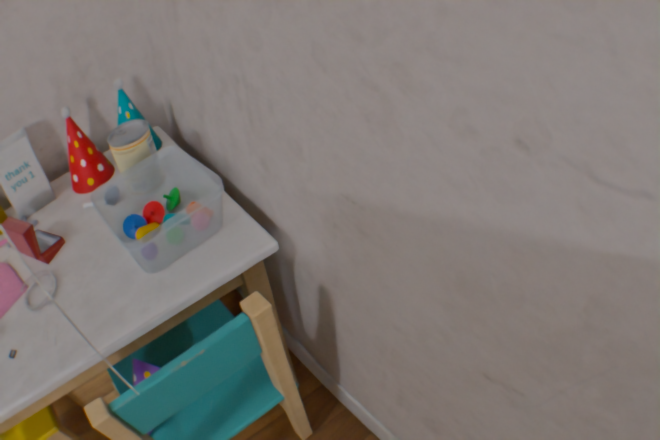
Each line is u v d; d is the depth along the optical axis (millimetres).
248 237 579
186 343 692
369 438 804
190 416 586
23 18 541
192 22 533
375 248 443
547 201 243
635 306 213
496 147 257
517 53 210
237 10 423
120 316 479
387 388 626
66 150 746
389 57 292
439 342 432
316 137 427
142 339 520
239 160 636
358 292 530
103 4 647
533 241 267
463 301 364
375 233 428
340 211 463
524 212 263
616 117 178
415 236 376
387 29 278
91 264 547
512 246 286
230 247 566
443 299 388
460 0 220
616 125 180
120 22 694
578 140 205
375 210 408
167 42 657
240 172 658
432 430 574
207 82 591
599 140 193
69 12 605
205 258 552
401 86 298
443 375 461
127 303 495
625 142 180
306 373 934
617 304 226
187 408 597
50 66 633
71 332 456
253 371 652
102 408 361
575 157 212
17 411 369
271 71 432
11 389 379
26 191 614
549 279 269
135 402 389
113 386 730
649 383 220
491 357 368
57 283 519
